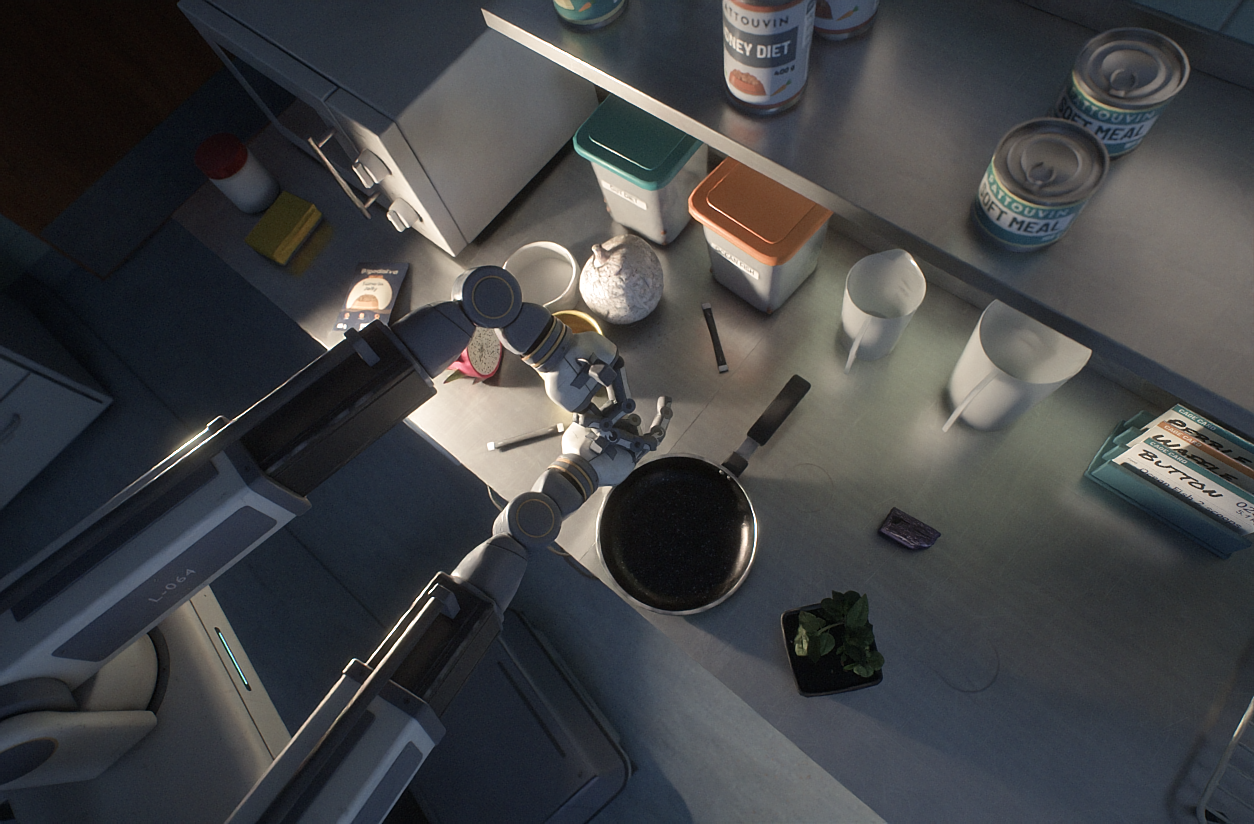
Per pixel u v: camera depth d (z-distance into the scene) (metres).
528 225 1.115
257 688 0.770
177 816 0.676
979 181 0.567
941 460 0.892
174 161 2.365
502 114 0.998
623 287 0.934
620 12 0.689
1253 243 0.516
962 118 0.590
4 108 1.940
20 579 0.571
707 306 1.012
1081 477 0.860
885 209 0.570
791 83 0.597
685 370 0.987
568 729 1.450
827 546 0.875
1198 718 0.756
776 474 0.916
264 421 0.653
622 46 0.675
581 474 0.793
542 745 1.441
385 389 0.664
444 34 0.904
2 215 2.209
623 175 0.916
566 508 0.770
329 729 0.571
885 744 0.790
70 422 2.102
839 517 0.885
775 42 0.554
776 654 0.839
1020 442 0.886
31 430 2.025
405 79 0.886
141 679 0.703
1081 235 0.537
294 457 0.642
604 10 0.675
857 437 0.918
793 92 0.608
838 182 0.586
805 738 0.803
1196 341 0.496
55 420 2.063
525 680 1.492
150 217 2.404
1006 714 0.783
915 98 0.604
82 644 0.606
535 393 1.008
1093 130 0.535
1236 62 0.552
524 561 0.728
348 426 0.664
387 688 0.618
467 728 1.474
